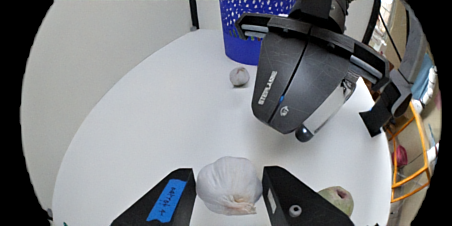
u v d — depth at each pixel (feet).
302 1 0.195
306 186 0.199
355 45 0.183
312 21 0.233
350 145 0.656
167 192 0.194
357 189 0.455
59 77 0.372
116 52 1.010
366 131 0.710
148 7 1.078
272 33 0.284
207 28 2.130
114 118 0.827
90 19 0.460
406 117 1.930
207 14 1.879
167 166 0.623
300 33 0.233
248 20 0.359
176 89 1.008
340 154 0.627
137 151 0.665
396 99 0.375
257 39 0.964
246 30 0.387
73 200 0.285
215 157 0.664
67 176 0.389
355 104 0.908
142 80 1.132
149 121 0.809
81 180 0.438
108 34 0.789
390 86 0.441
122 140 0.705
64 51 0.330
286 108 0.233
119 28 0.885
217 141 0.723
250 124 0.792
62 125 0.501
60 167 0.396
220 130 0.768
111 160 0.603
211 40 1.690
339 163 0.591
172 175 0.247
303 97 0.223
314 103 0.212
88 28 0.500
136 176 0.566
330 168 0.582
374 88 0.192
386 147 0.581
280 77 0.251
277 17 0.263
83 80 0.706
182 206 0.183
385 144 0.603
